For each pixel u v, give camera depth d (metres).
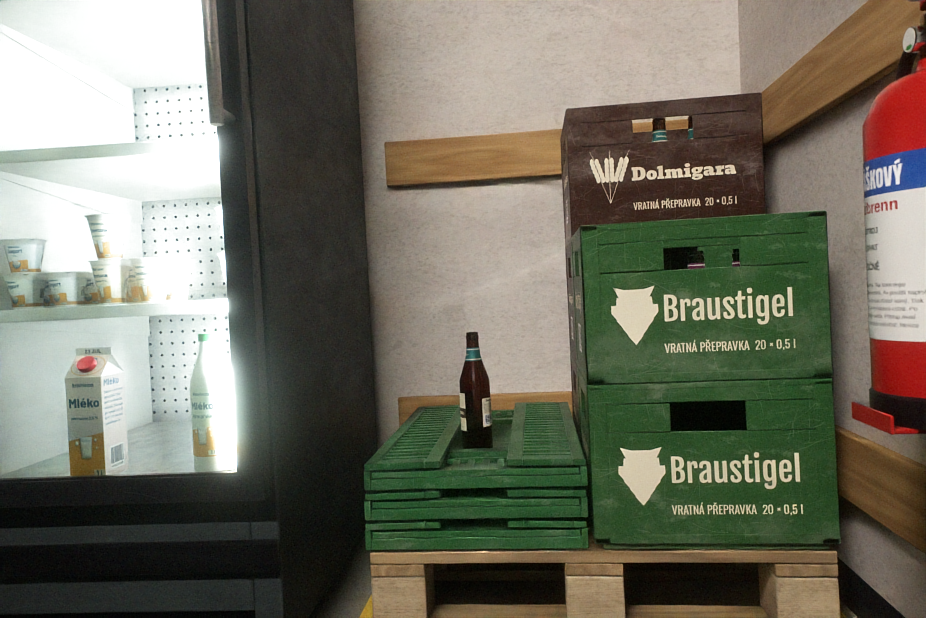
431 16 1.872
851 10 1.176
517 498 1.225
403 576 1.247
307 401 1.334
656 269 1.179
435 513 1.234
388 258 1.902
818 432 1.157
